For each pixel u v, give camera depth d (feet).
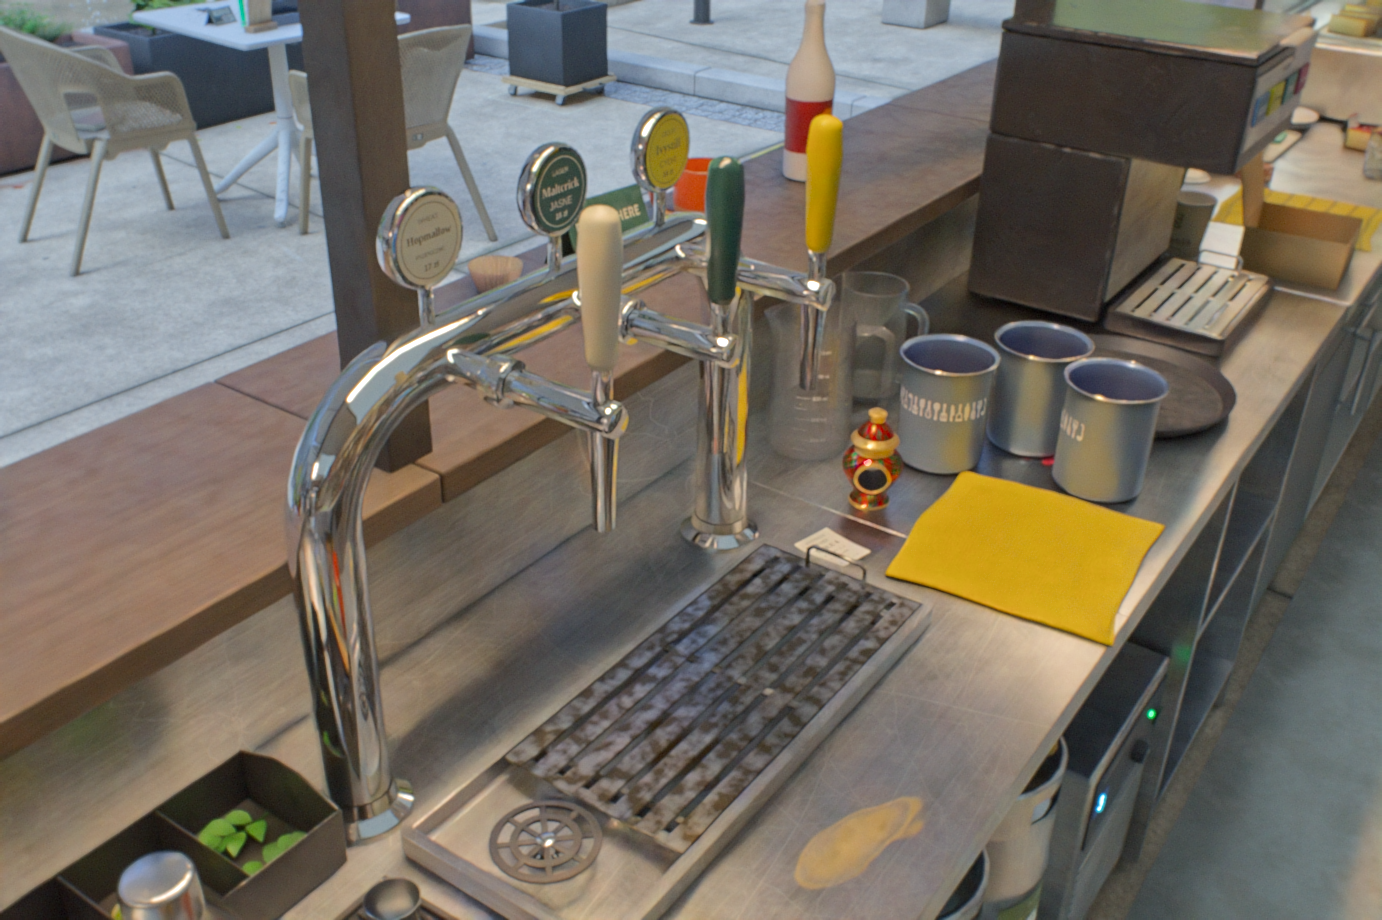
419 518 4.308
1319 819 8.092
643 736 4.193
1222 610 8.733
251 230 16.865
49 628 3.558
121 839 3.555
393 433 4.277
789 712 4.311
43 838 3.548
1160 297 7.325
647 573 5.023
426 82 16.585
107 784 3.674
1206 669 8.755
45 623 3.576
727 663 4.529
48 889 3.402
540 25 22.124
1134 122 6.605
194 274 15.503
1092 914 7.410
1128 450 5.416
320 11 3.668
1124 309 7.159
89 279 15.290
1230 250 8.349
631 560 5.098
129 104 15.039
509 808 3.901
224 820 3.761
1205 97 6.367
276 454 4.422
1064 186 6.941
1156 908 7.447
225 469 4.326
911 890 3.682
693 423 5.767
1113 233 6.910
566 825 3.734
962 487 5.617
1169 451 5.980
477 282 5.656
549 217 3.771
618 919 3.549
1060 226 7.040
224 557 3.876
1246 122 6.341
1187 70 6.365
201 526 4.020
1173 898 7.514
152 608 3.648
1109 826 6.914
